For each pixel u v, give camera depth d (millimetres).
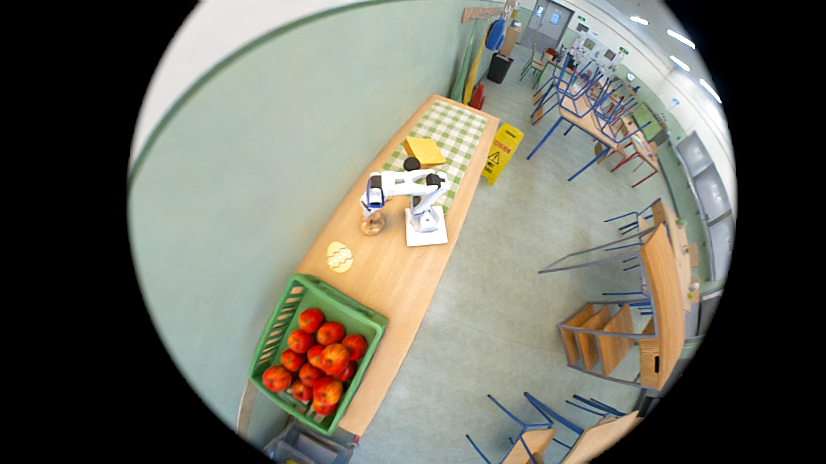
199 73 91
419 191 389
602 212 1842
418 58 655
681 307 378
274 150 292
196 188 152
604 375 621
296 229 446
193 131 121
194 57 69
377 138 685
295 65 242
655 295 446
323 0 196
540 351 1090
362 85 453
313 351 331
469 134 867
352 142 544
